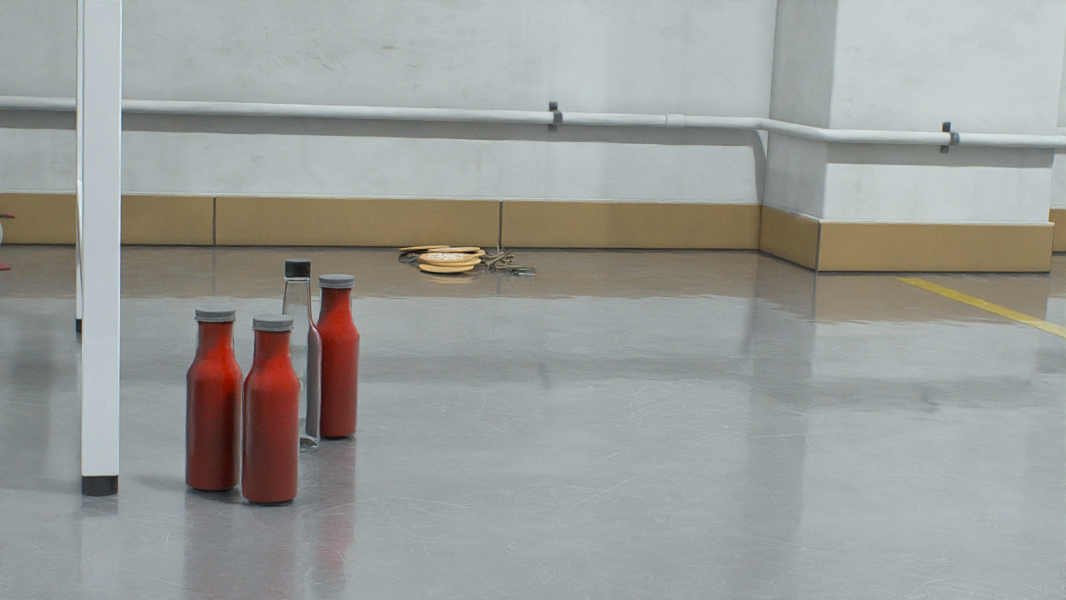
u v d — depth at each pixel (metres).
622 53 3.544
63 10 3.245
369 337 2.541
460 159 3.493
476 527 1.634
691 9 3.567
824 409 2.201
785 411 2.180
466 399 2.167
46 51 3.249
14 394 2.084
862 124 3.384
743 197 3.667
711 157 3.633
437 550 1.559
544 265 3.341
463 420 2.056
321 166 3.422
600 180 3.578
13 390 2.104
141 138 3.322
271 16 3.347
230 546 1.544
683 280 3.231
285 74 3.373
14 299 2.720
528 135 3.522
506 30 3.473
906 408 2.228
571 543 1.598
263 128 3.379
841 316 2.910
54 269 3.029
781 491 1.807
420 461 1.862
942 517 1.737
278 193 3.408
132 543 1.539
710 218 3.646
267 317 1.662
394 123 3.445
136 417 1.998
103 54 1.609
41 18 3.237
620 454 1.930
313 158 3.415
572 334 2.637
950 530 1.693
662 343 2.597
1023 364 2.560
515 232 3.540
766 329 2.755
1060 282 3.428
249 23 3.339
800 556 1.589
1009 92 3.456
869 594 1.491
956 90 3.425
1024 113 3.472
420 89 3.448
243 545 1.548
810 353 2.571
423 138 3.466
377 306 2.805
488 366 2.373
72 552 1.507
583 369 2.382
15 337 2.424
